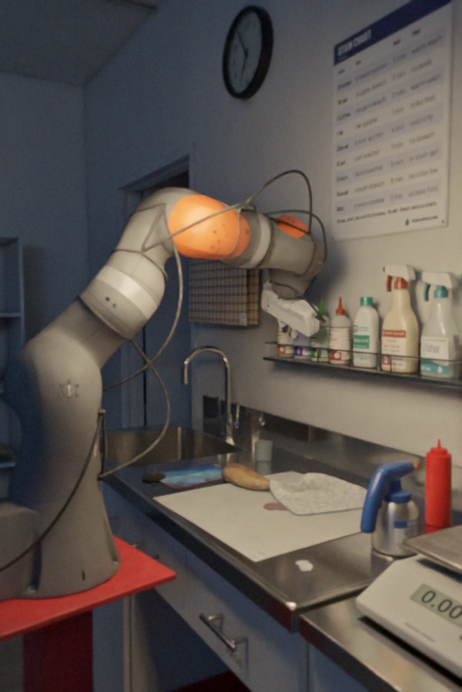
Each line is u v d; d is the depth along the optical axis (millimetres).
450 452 1473
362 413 1738
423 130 1505
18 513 1078
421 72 1506
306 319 1596
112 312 1146
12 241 3493
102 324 1162
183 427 2449
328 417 1872
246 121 2225
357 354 1629
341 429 1821
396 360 1496
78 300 1170
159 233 1225
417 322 1547
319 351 1775
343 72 1753
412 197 1542
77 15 2963
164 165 2855
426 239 1513
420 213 1521
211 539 1275
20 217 3767
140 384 3552
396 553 1183
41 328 3864
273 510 1446
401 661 846
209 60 2453
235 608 1192
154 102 2948
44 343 1107
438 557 948
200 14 2505
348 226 1754
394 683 798
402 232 1576
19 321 3407
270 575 1107
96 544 1123
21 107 3739
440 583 932
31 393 1051
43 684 1121
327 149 1832
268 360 1954
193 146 2590
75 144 3909
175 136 2757
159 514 1461
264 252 1394
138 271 1165
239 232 1245
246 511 1440
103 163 3646
